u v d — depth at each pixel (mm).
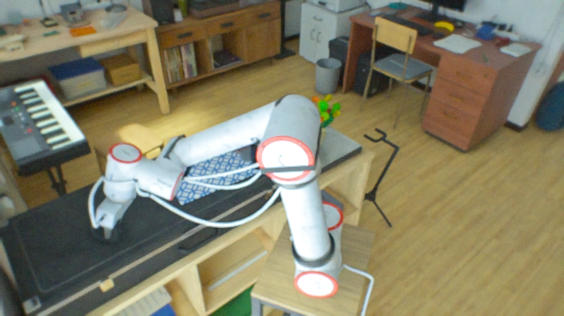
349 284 1214
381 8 3449
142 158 1002
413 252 2280
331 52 3777
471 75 2688
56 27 2776
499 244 2340
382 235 2376
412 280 2132
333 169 1672
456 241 2351
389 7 3475
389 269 2184
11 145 1666
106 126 3229
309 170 789
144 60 3663
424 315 1972
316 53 4092
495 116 3004
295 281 1040
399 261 2228
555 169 2908
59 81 2934
